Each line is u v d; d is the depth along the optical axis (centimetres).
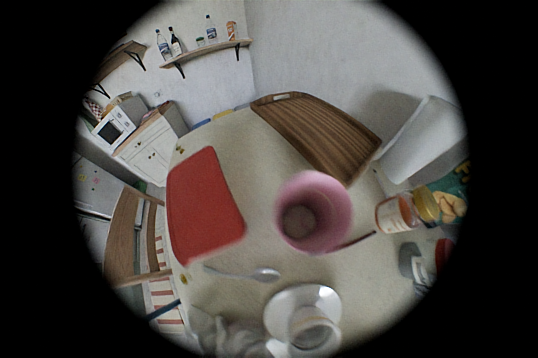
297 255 12.4
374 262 8.4
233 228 9.7
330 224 10.1
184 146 29.2
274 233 14.8
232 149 25.6
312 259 11.7
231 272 10.8
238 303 7.3
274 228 15.3
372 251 9.8
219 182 12.8
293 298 7.6
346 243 11.6
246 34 50.0
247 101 121.1
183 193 12.0
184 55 34.6
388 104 16.1
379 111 20.3
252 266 11.6
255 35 44.9
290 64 43.7
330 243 6.8
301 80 45.9
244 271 11.0
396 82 10.4
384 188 15.7
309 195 13.3
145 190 98.6
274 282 9.9
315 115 32.5
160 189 101.4
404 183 15.7
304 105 37.6
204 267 10.5
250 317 5.8
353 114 31.3
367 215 14.0
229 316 5.5
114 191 39.5
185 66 50.5
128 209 15.2
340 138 25.4
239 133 29.3
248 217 16.5
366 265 8.6
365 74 17.3
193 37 32.7
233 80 90.1
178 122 77.8
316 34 19.2
